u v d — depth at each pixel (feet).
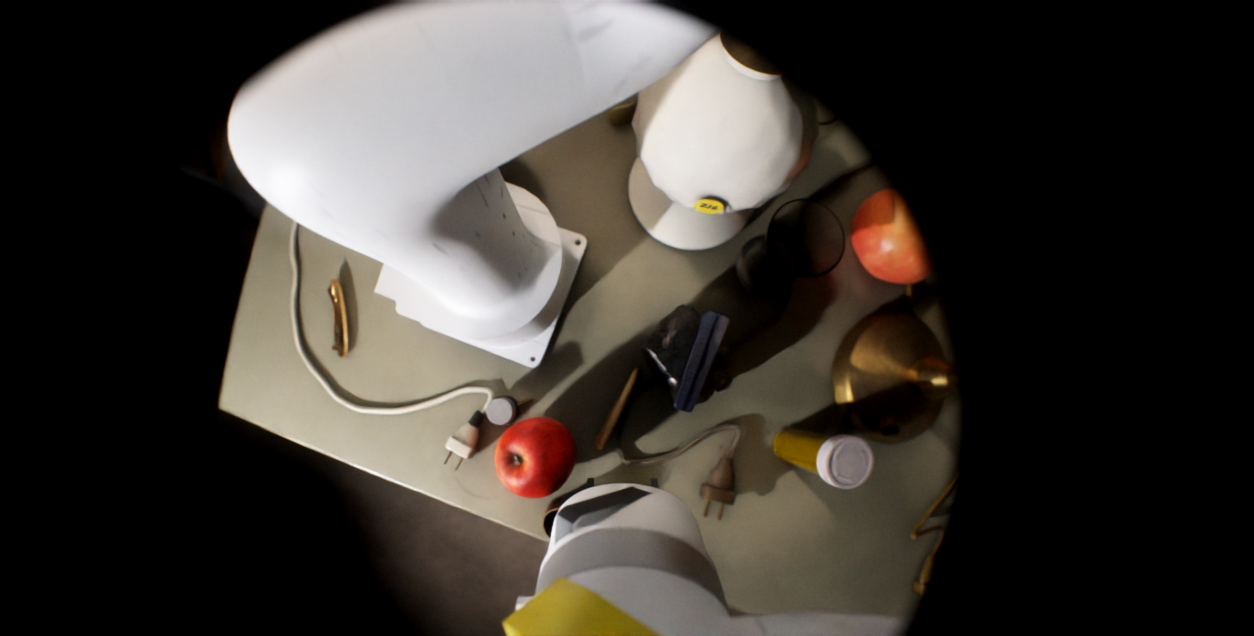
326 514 4.421
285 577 4.636
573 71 0.326
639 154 0.804
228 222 4.335
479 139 0.367
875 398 0.948
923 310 0.969
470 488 1.274
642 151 0.763
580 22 0.284
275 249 1.327
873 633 0.208
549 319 1.093
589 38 0.299
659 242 1.100
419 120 0.328
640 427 1.159
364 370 1.303
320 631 4.621
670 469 1.155
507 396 1.182
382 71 0.291
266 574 4.693
